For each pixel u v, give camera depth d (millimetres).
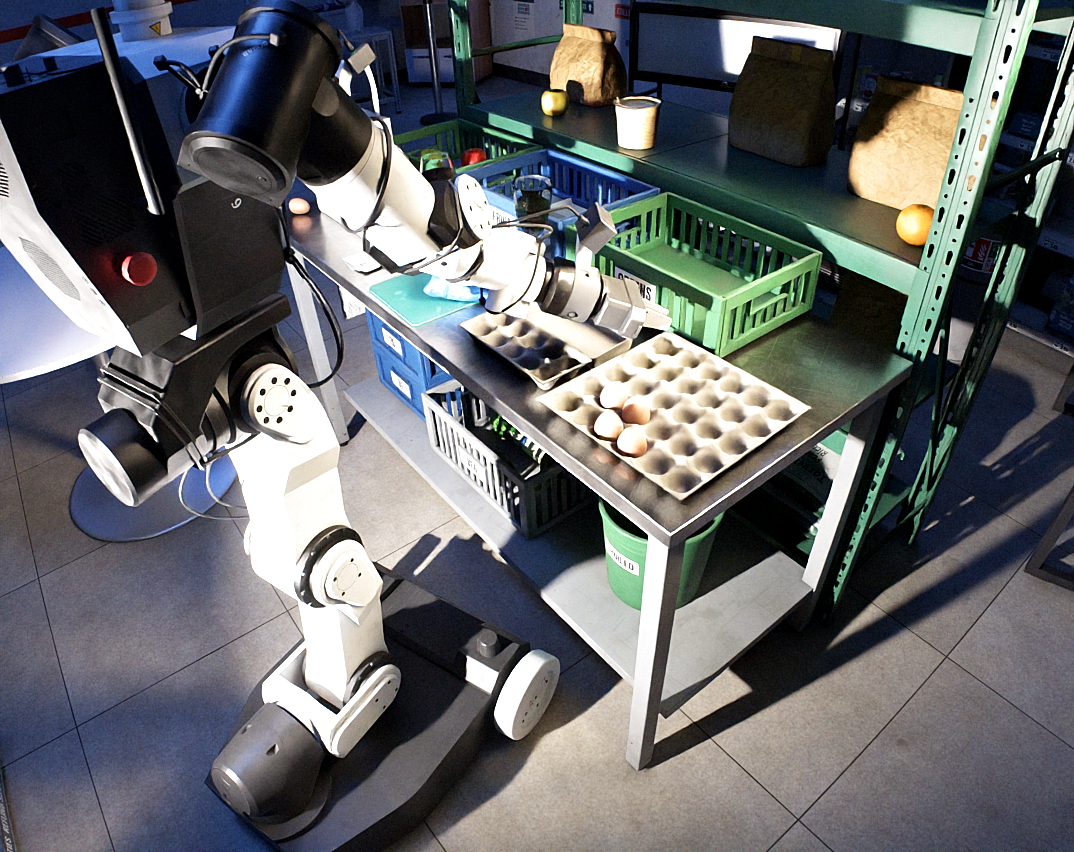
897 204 1334
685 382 1158
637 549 1427
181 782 1474
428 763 1343
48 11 4431
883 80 1286
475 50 1956
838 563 1611
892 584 1831
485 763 1512
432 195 742
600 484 1024
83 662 1715
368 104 5358
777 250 1336
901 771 1442
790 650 1698
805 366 1215
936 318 1160
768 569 1654
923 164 1259
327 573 1082
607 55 1864
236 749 1173
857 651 1683
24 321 1609
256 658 1728
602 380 1159
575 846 1368
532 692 1513
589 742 1543
